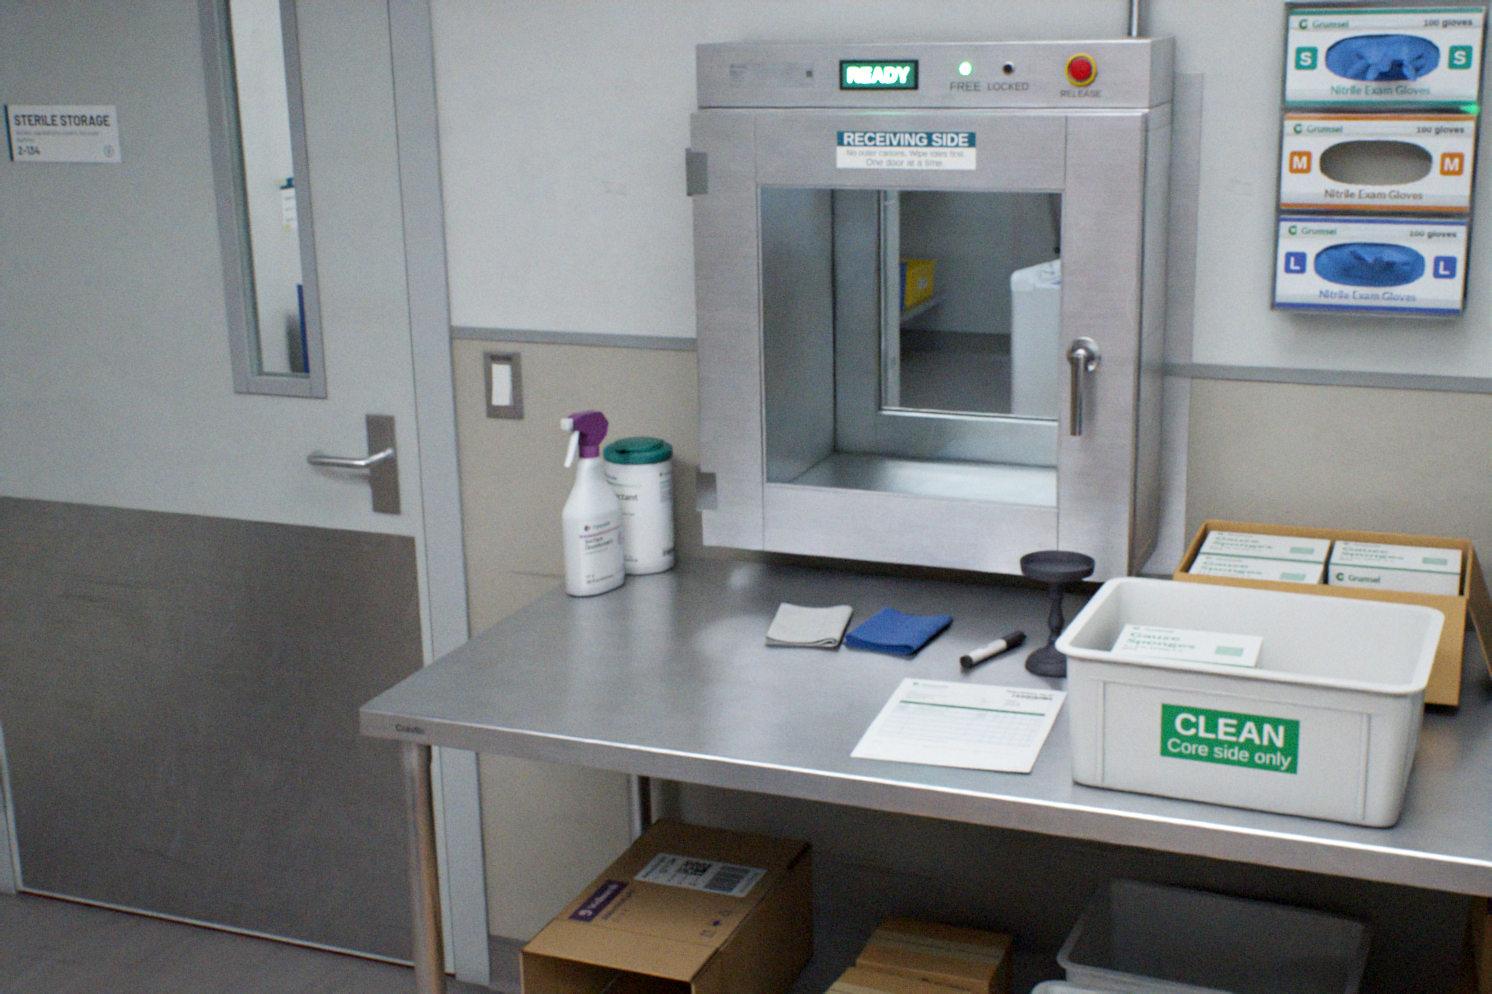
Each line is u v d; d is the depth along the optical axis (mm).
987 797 2203
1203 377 2787
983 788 2217
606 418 3178
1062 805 2171
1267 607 2345
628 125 3031
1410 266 2576
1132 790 2191
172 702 3680
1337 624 2315
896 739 2363
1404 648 2289
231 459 3482
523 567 3313
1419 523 2726
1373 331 2685
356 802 3572
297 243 5080
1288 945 2839
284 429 3421
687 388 3108
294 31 3202
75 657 3745
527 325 3191
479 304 3215
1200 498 2836
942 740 2356
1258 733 2108
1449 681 2385
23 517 3704
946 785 2228
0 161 3509
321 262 3303
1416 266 2576
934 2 2800
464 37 3100
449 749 3457
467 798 3470
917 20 2816
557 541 3274
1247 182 2698
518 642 2750
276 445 3437
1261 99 2663
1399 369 2684
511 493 3284
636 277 3093
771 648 2701
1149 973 2938
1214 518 2836
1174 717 2143
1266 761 2115
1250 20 2642
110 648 3705
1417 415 2690
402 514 3372
